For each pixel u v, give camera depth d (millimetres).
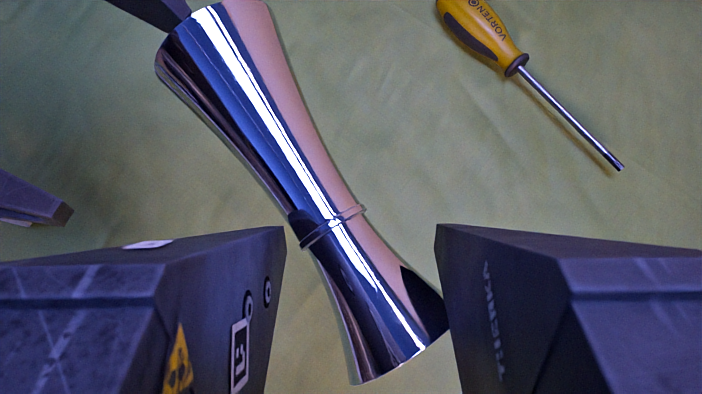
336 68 425
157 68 147
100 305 55
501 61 411
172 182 378
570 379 55
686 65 443
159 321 57
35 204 114
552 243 77
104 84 407
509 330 76
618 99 427
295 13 444
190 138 393
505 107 418
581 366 52
